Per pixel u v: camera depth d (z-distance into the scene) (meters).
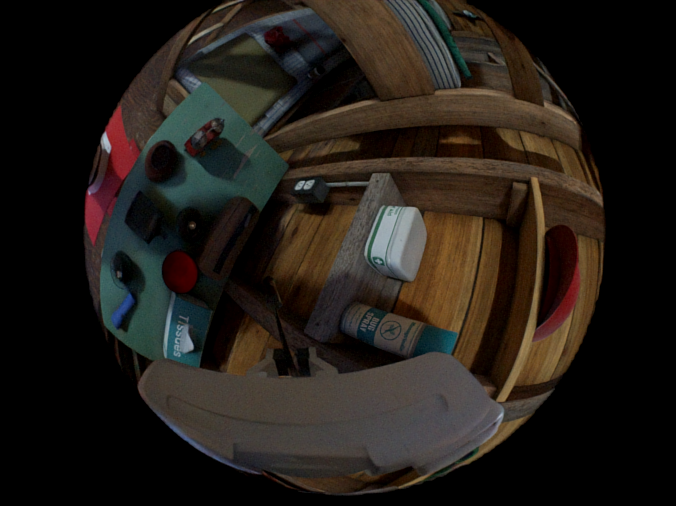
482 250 0.381
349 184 0.523
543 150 0.349
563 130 0.154
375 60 0.316
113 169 0.214
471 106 0.315
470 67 0.560
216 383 0.070
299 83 1.008
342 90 1.062
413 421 0.056
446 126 0.614
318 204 0.742
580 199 0.148
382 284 0.460
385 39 0.253
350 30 0.251
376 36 0.252
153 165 0.278
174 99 0.558
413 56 0.271
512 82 0.187
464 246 0.409
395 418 0.060
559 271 0.133
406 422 0.056
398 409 0.066
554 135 0.197
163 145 0.286
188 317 0.379
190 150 0.345
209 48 0.466
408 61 0.289
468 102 0.311
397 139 0.709
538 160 0.356
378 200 0.404
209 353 0.659
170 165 0.329
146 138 0.652
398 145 0.688
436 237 0.458
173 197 0.385
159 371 0.052
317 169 0.576
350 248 0.380
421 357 0.106
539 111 0.188
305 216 0.747
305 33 0.874
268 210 0.922
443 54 0.262
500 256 0.349
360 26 0.235
